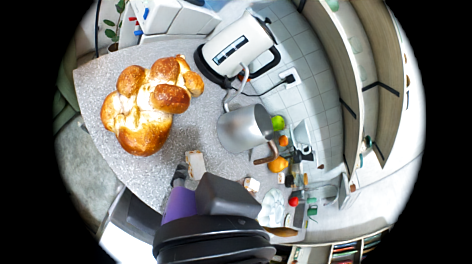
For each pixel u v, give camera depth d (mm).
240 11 347
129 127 92
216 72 299
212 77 302
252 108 237
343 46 165
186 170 123
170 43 225
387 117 197
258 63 472
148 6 105
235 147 261
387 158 188
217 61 271
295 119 556
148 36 180
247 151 342
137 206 328
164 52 205
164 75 134
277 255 471
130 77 87
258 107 290
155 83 129
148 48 167
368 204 347
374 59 180
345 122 408
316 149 598
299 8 234
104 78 81
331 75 356
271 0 270
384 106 211
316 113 486
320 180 744
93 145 293
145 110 118
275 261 439
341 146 504
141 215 313
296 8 256
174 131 188
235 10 349
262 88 536
